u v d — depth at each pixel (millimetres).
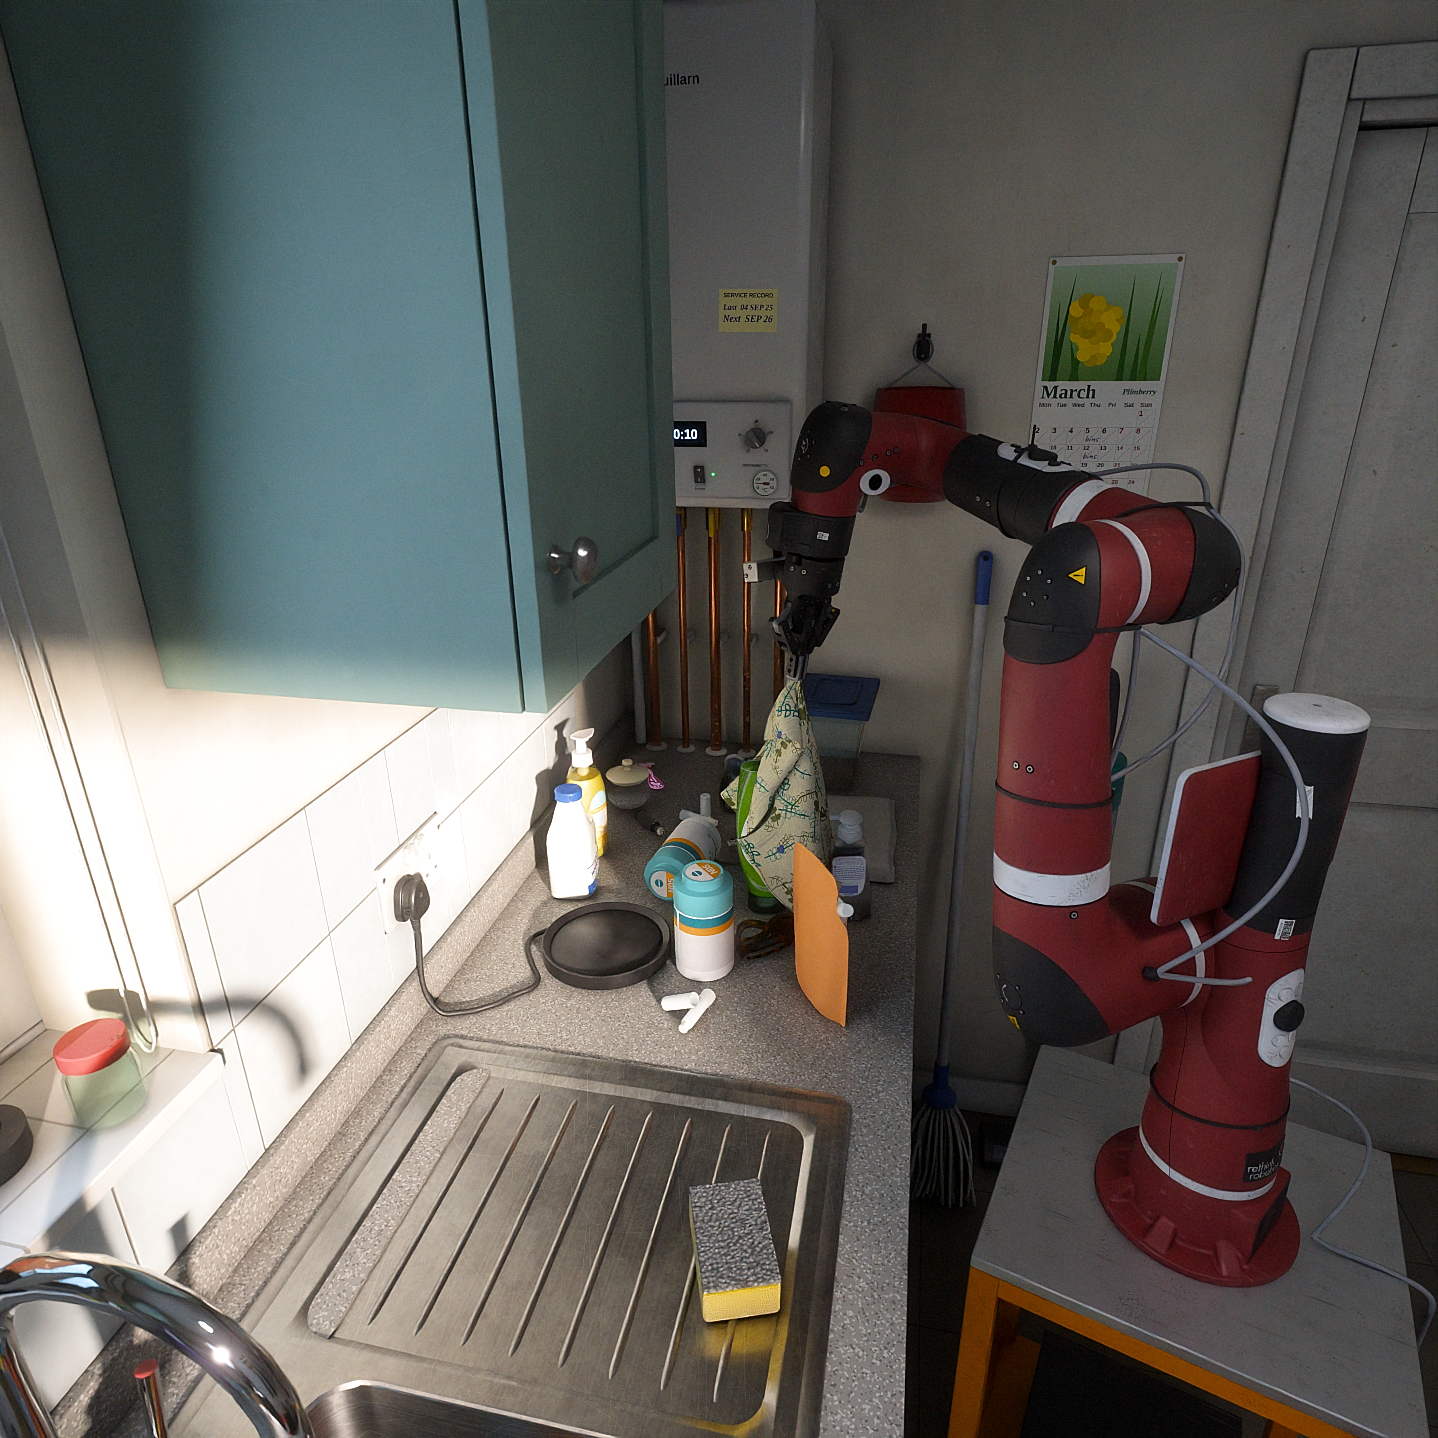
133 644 725
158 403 663
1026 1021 913
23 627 694
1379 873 1858
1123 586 796
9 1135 712
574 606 733
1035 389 1619
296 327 621
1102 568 793
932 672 1849
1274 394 1536
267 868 892
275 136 578
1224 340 1534
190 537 699
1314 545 1660
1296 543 1665
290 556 687
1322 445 1599
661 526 965
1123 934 906
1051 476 991
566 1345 799
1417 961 1909
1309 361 1558
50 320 638
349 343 617
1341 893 1890
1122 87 1438
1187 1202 990
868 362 1662
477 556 655
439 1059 1116
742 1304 811
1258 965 895
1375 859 1850
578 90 688
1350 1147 1132
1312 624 1713
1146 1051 2052
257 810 879
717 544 1777
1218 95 1417
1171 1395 1314
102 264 633
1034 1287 976
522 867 1474
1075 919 860
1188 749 1784
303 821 941
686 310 1431
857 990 1229
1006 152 1501
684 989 1235
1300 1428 877
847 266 1611
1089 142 1473
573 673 740
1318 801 825
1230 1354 904
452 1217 921
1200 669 799
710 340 1440
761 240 1373
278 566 692
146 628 737
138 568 720
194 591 717
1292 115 1407
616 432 827
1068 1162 1116
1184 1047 978
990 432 1662
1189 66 1411
